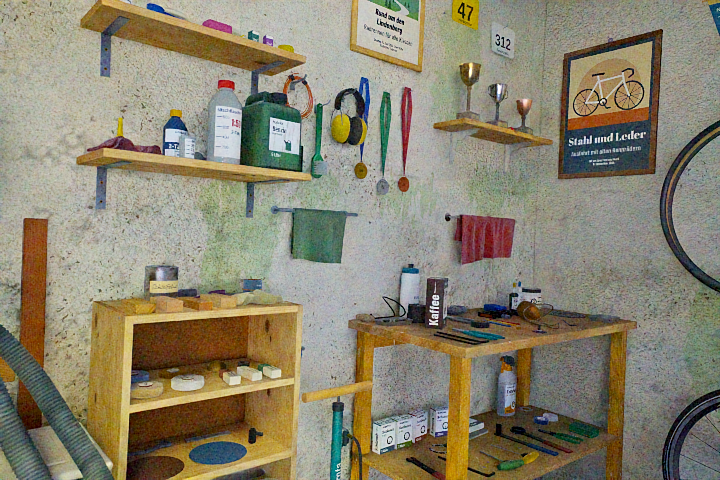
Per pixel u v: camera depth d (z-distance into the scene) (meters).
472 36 2.357
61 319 1.368
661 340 2.171
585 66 2.429
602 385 2.346
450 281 2.319
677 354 2.125
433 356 2.263
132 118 1.462
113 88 1.429
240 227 1.674
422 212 2.193
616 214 2.316
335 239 1.830
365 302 2.012
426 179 2.202
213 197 1.616
